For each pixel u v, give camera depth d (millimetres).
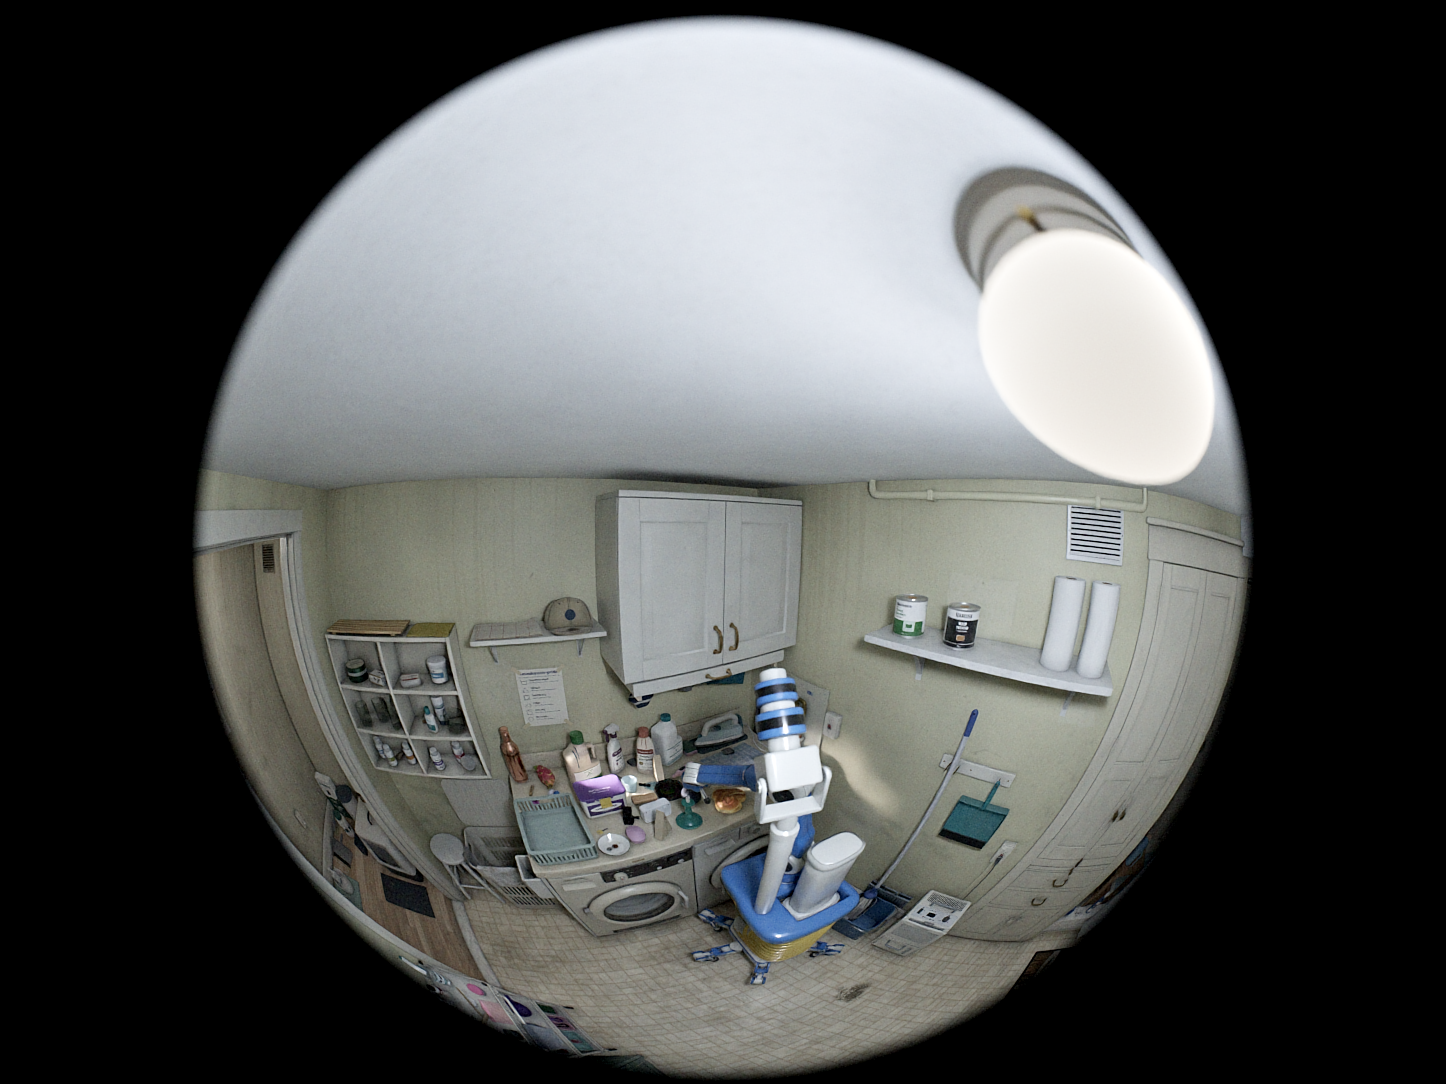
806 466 984
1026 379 81
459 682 902
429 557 953
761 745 1586
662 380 369
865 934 676
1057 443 97
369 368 148
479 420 426
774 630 1487
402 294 89
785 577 1499
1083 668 423
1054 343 52
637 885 811
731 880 685
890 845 983
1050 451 401
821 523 1436
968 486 891
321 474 377
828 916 477
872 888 835
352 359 112
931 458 691
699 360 316
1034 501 669
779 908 544
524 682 1189
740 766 810
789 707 588
